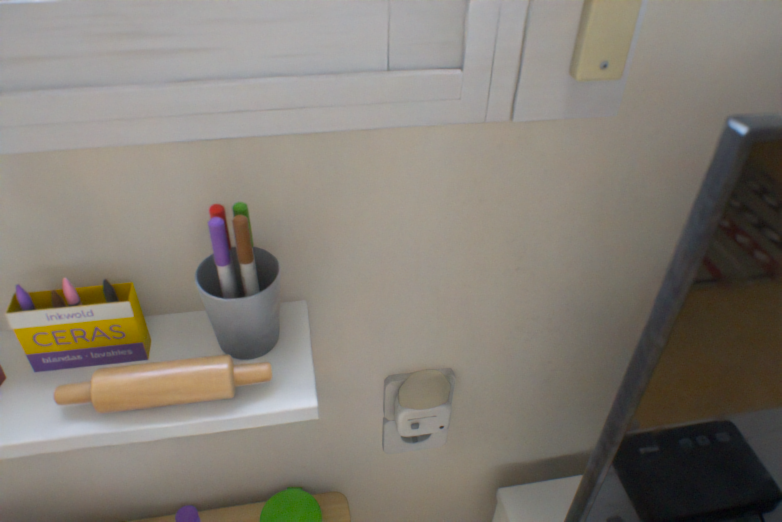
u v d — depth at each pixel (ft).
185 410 1.642
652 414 1.537
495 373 2.403
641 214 2.009
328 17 1.466
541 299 2.182
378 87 1.559
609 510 1.840
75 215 1.650
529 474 2.947
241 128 1.564
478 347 2.286
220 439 2.364
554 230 1.987
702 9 1.590
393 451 2.555
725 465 1.792
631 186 1.927
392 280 2.000
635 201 1.969
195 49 1.459
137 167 1.595
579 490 1.823
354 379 2.278
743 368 1.480
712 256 1.206
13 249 1.681
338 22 1.478
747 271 1.254
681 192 1.979
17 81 1.430
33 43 1.385
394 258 1.943
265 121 1.564
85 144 1.517
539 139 1.757
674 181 1.945
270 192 1.713
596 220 1.991
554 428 2.729
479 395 2.475
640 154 1.854
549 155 1.798
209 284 1.748
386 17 1.490
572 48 1.576
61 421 1.604
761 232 1.188
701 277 1.240
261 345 1.753
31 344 1.661
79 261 1.744
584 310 2.260
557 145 1.781
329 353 2.166
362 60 1.548
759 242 1.205
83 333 1.669
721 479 1.846
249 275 1.635
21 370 1.731
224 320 1.654
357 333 2.127
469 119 1.662
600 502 1.795
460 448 2.696
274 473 2.570
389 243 1.901
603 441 1.645
